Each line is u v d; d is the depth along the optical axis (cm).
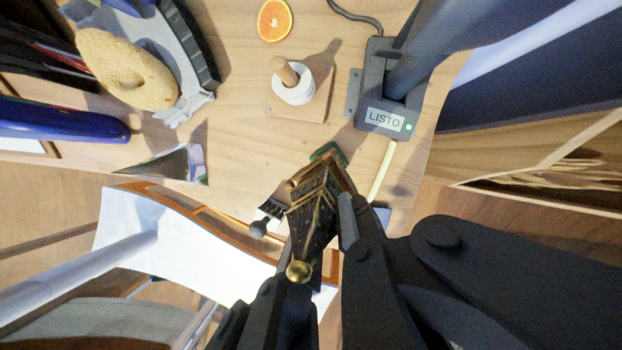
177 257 62.2
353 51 23.3
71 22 32.8
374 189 25.7
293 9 23.8
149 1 23.5
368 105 20.7
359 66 23.6
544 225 94.0
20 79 37.6
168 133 34.4
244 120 29.4
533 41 41.1
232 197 32.9
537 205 92.5
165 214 58.7
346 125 26.1
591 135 38.8
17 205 188.5
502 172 43.9
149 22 25.2
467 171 50.7
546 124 41.9
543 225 94.1
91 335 103.0
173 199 156.2
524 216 94.3
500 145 45.8
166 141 34.9
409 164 24.9
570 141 39.2
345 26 22.7
